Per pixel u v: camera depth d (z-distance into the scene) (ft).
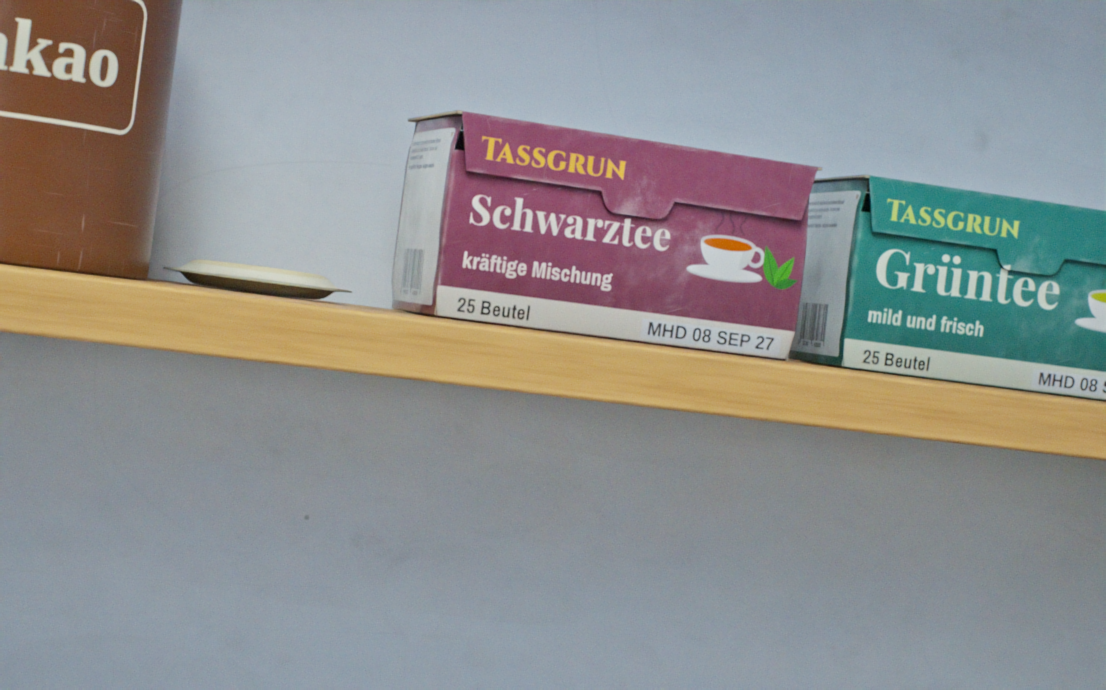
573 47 2.938
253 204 2.824
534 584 2.959
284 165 2.833
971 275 2.630
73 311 2.058
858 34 3.057
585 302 2.486
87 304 2.061
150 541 2.807
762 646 3.061
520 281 2.460
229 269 2.483
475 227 2.441
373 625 2.898
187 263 2.541
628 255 2.499
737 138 3.013
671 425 3.005
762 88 3.020
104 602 2.794
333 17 2.842
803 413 2.279
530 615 2.960
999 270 2.639
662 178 2.502
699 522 3.024
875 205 2.592
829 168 3.054
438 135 2.492
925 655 3.134
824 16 3.041
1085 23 3.159
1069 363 2.667
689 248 2.523
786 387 2.272
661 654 3.018
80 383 2.772
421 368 2.158
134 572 2.803
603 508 2.983
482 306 2.448
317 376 2.860
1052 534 3.184
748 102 3.015
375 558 2.894
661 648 3.017
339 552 2.879
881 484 3.101
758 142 3.022
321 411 2.863
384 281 2.879
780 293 2.565
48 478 2.766
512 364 2.185
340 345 2.134
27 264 2.218
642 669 3.011
